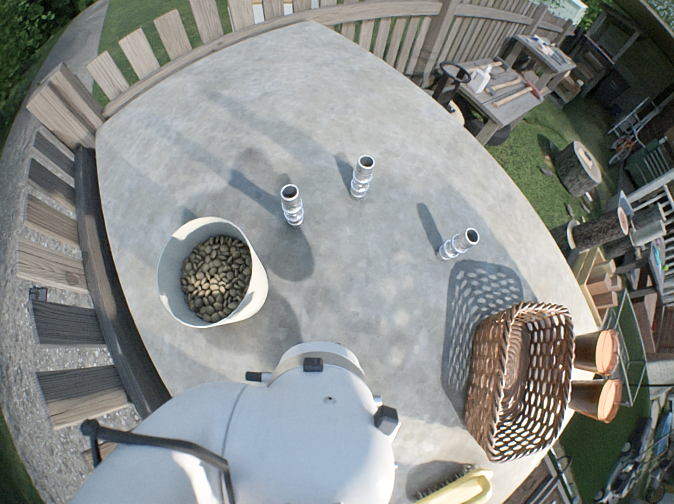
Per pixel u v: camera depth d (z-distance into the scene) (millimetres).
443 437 327
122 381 305
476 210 444
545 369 316
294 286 386
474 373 354
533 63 1866
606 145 2243
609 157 2198
